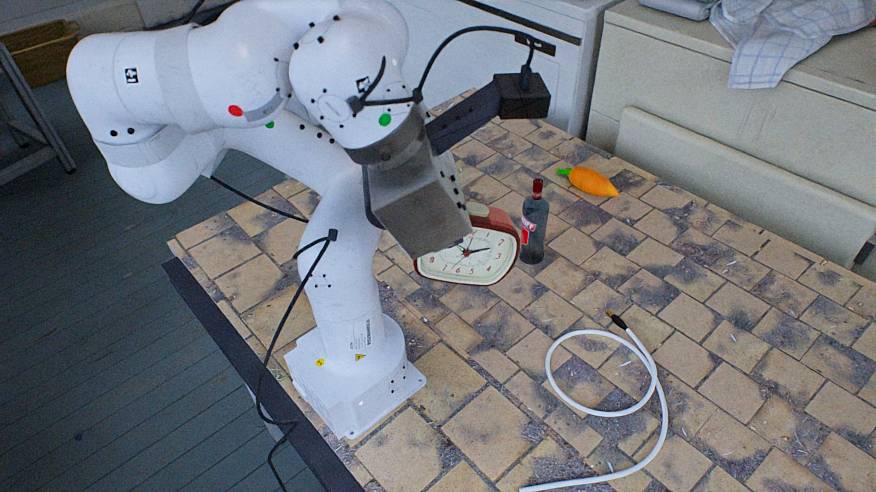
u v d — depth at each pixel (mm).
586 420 725
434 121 511
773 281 873
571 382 765
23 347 1774
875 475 658
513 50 1344
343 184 639
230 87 449
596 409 735
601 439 705
